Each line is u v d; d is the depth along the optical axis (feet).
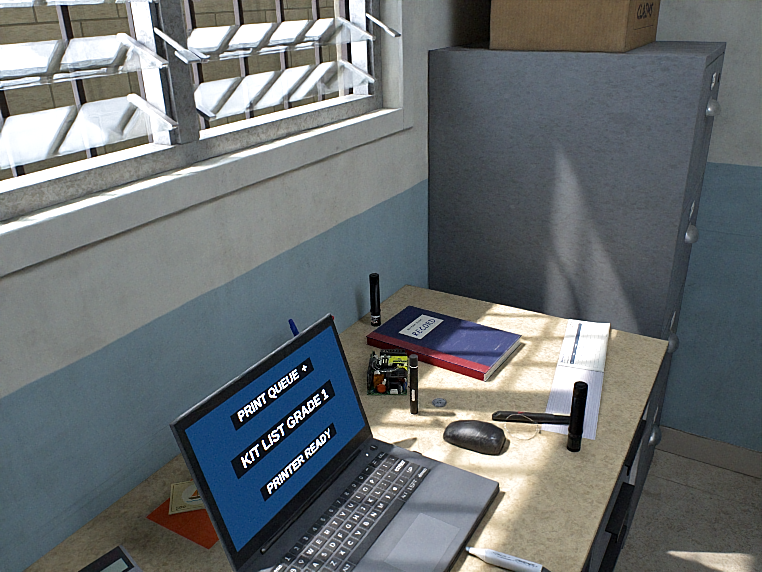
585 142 4.681
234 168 3.411
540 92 4.716
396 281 5.349
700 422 6.766
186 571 2.757
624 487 4.492
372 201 4.773
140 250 3.028
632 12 4.434
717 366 6.452
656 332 4.931
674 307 5.545
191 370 3.474
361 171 4.564
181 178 3.111
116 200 2.815
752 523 6.072
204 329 3.502
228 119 11.567
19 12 8.038
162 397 3.327
